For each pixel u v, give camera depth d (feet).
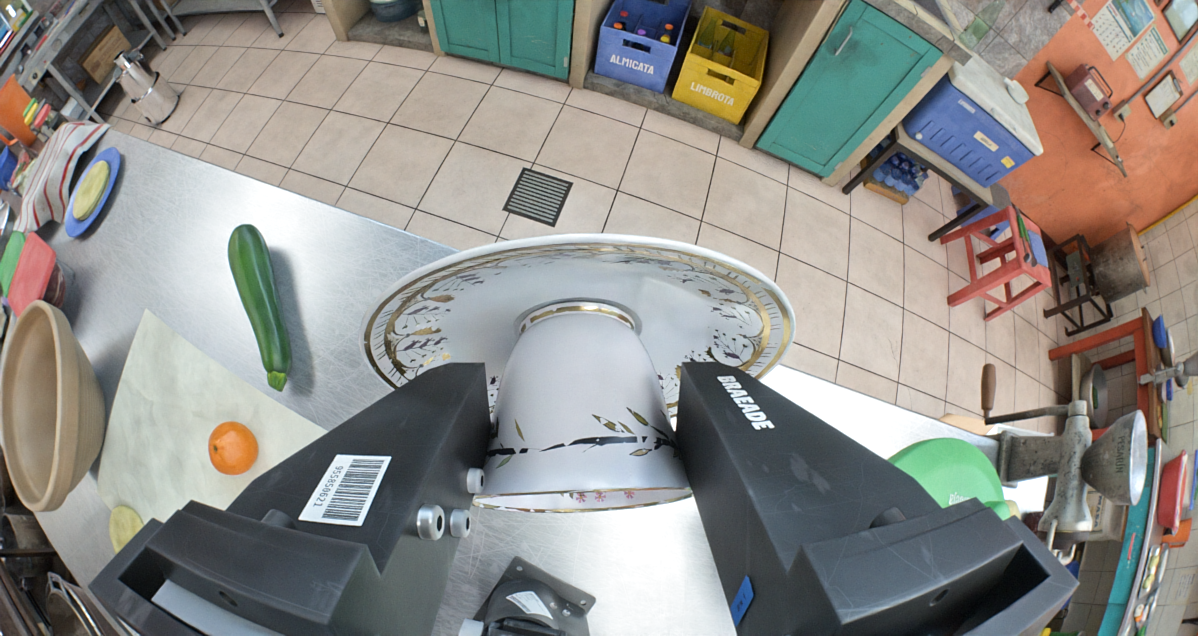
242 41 5.655
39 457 0.745
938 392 4.503
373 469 0.217
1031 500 1.257
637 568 1.161
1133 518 1.604
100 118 4.634
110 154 1.433
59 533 0.783
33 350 0.841
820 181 5.358
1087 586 2.427
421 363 0.466
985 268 5.278
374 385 1.278
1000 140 3.271
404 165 4.904
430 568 0.203
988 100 2.981
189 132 4.928
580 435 0.321
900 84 3.337
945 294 5.003
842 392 1.388
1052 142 3.849
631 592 1.134
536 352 0.387
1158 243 2.745
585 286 0.402
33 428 0.775
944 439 0.866
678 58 5.611
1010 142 3.185
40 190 1.102
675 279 0.378
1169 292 2.391
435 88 5.339
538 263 0.346
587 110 5.365
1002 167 3.556
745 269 0.290
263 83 5.288
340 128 5.040
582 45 4.717
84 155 1.473
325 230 1.432
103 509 0.929
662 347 0.518
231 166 4.760
